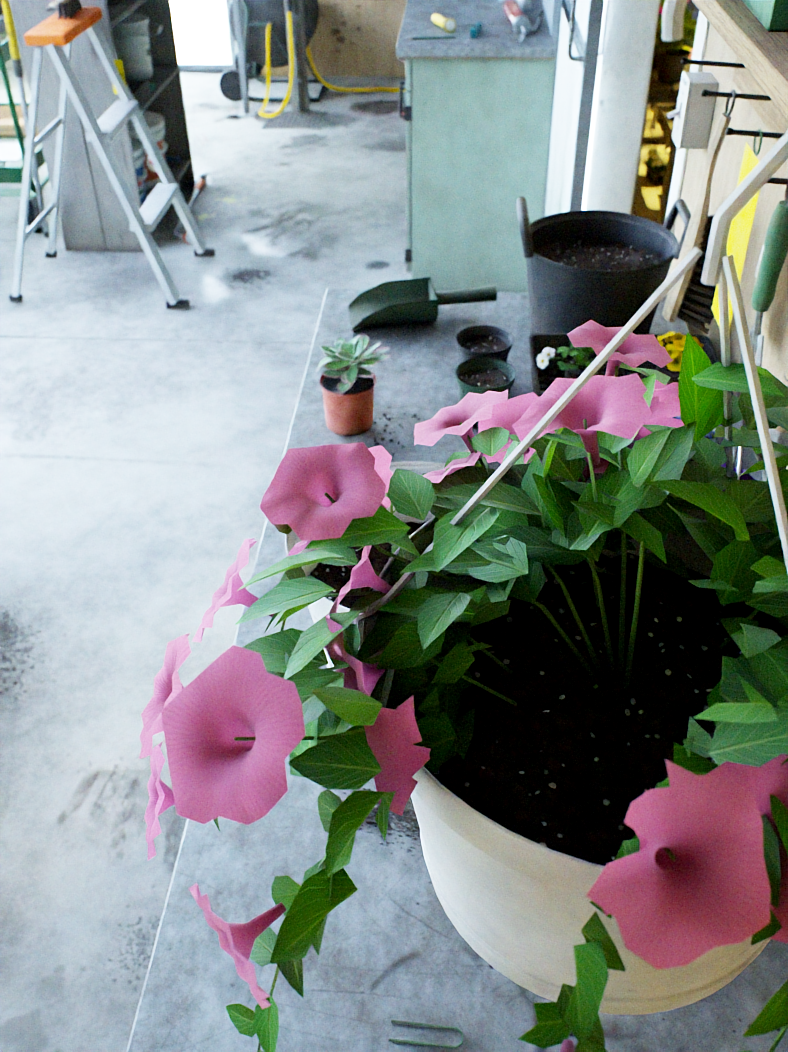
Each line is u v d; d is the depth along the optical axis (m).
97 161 3.996
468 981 0.835
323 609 0.969
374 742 0.401
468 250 3.755
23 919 1.851
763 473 1.116
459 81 3.382
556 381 0.443
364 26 6.172
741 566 0.434
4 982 1.758
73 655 2.380
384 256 4.175
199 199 4.701
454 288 3.855
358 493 0.423
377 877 0.911
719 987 0.498
